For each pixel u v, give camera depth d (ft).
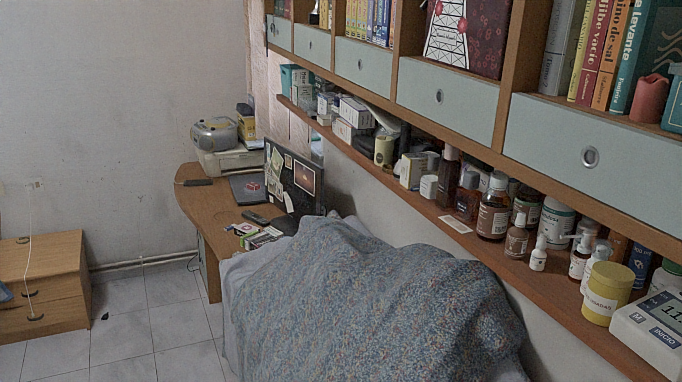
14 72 8.590
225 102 10.145
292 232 7.442
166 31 9.258
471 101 3.054
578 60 2.483
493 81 2.986
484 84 2.926
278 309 5.444
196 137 9.199
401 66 3.753
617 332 2.539
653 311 2.488
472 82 3.023
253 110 9.315
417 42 3.786
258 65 8.700
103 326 9.252
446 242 5.109
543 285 2.987
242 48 9.886
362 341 4.343
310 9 5.858
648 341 2.374
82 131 9.333
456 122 3.218
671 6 2.193
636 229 2.141
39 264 8.586
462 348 3.878
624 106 2.309
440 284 4.192
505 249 3.265
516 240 3.179
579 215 3.448
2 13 8.230
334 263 5.291
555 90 2.660
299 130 7.941
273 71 8.125
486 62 3.044
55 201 9.600
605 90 2.365
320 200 6.760
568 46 2.575
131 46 9.128
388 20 4.046
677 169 1.955
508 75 2.730
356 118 5.055
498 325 3.978
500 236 3.414
